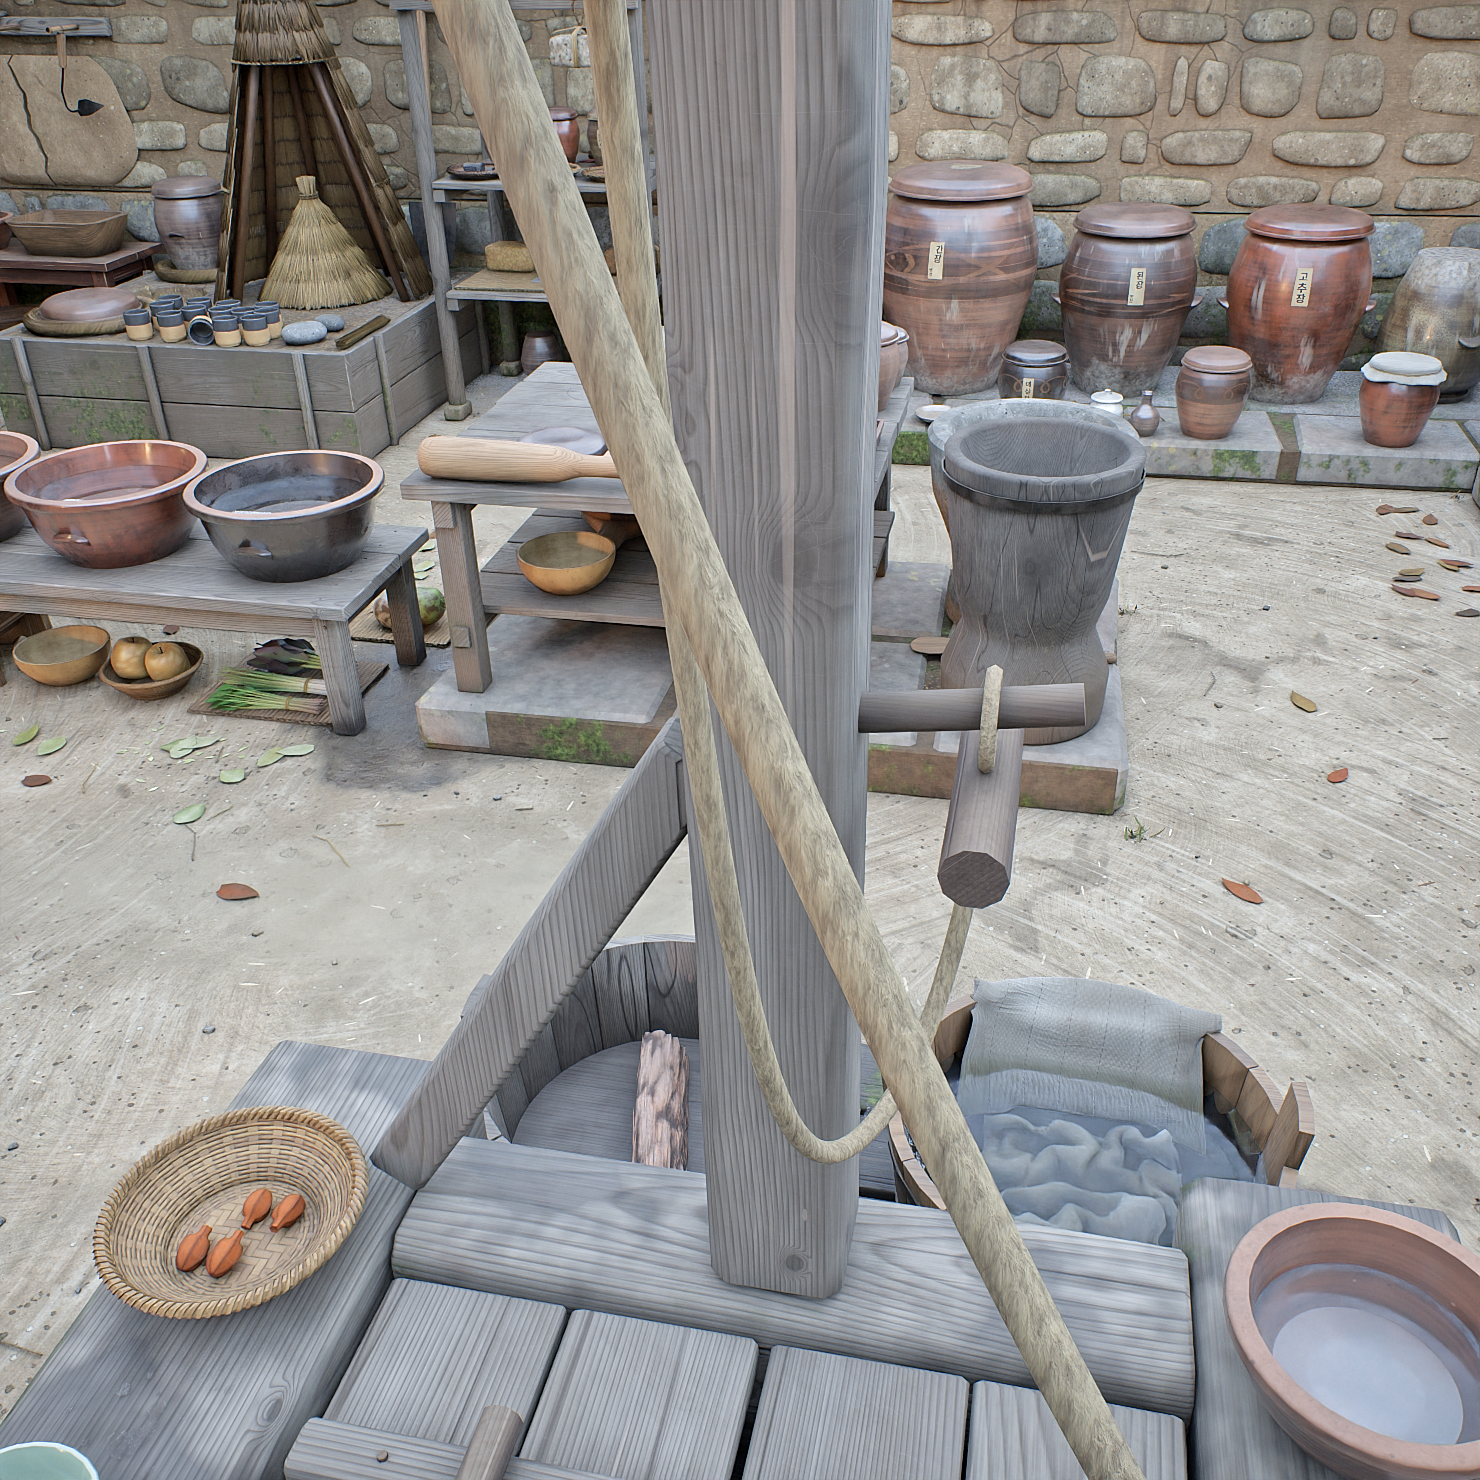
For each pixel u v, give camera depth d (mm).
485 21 228
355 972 2422
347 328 4723
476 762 3010
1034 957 2419
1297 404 4603
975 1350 974
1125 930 2478
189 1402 940
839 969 285
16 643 3548
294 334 4508
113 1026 2318
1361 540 3936
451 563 2873
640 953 1821
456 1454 889
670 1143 1663
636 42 4289
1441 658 3326
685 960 1826
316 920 2549
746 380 670
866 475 732
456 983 2391
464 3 227
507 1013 957
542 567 2926
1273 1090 1568
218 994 2381
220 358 4530
